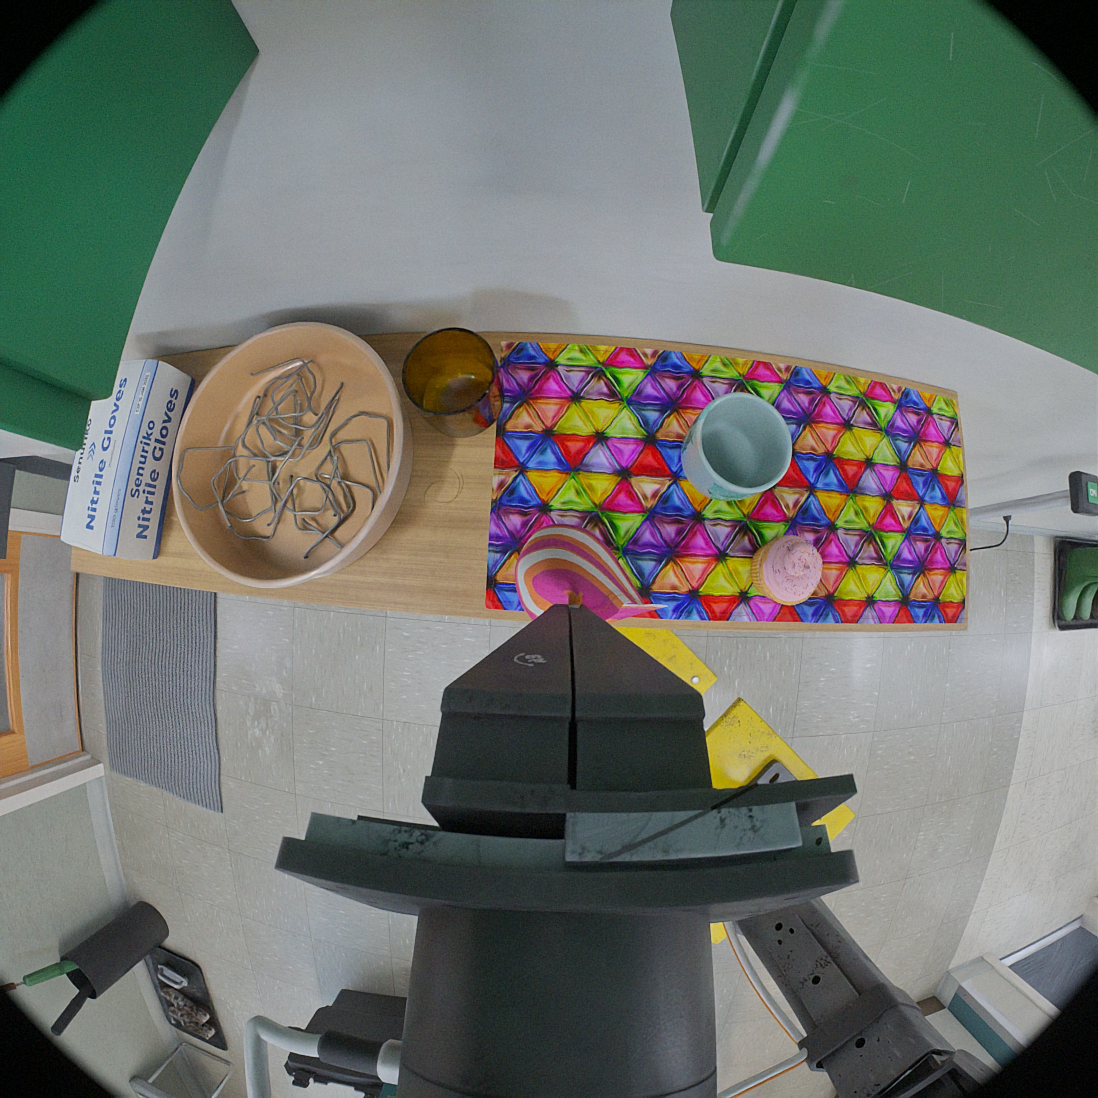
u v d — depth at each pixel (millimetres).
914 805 1228
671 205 260
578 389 443
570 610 169
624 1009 53
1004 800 1203
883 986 168
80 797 1188
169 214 125
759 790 73
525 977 57
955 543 419
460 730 87
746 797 72
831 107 58
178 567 446
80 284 97
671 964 60
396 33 141
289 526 439
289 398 449
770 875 62
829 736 1265
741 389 439
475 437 444
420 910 78
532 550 280
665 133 201
